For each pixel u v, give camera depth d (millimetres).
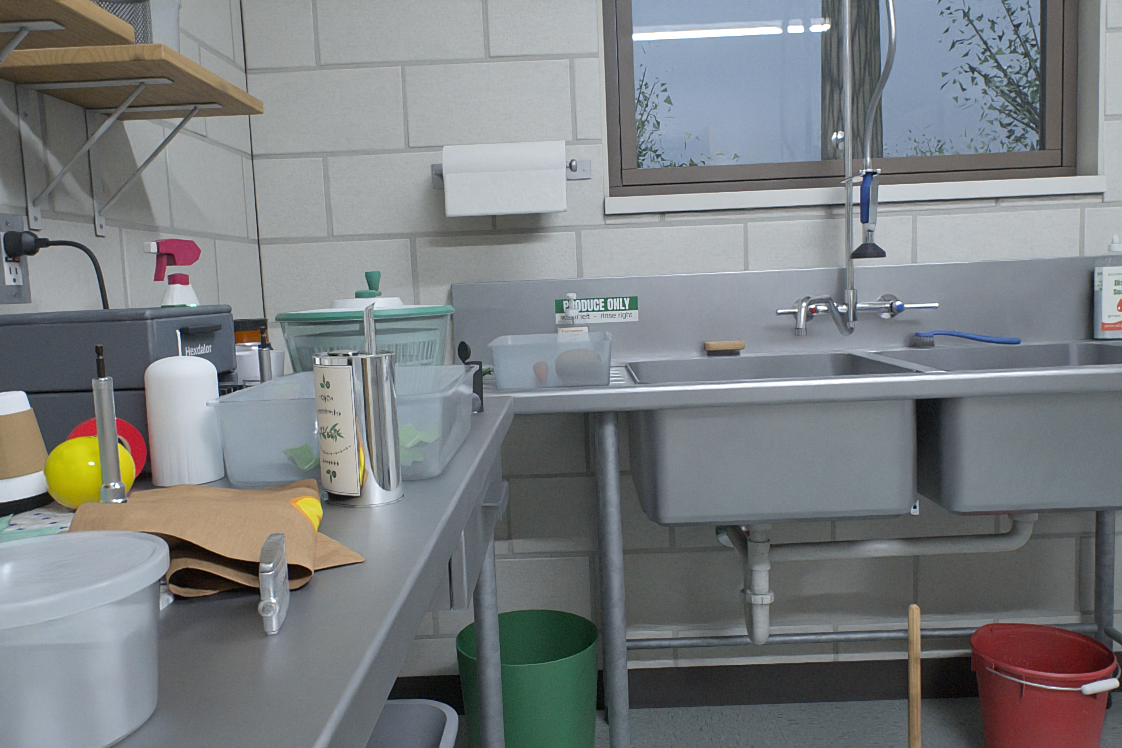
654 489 1685
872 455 1664
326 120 2185
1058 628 2046
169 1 1769
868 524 2265
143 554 583
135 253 1589
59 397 962
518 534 2279
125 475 806
